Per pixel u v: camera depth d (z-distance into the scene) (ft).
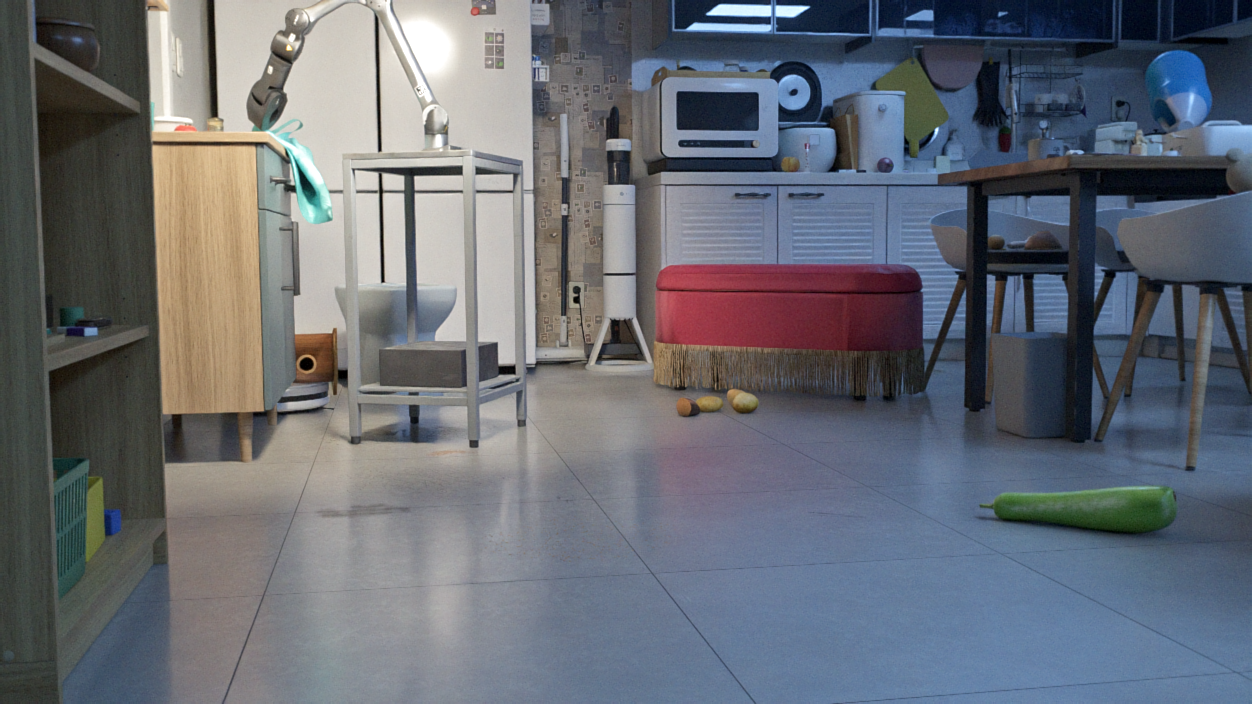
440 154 10.502
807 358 15.272
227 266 9.781
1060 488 8.713
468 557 6.906
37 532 4.574
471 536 7.407
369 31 15.948
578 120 18.765
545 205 18.774
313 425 12.120
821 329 13.738
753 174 17.304
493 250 16.451
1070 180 10.625
